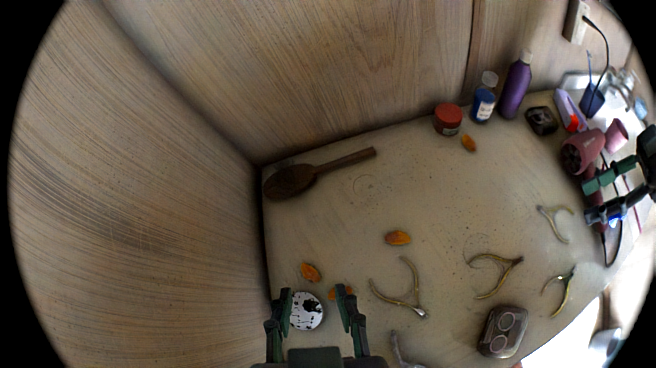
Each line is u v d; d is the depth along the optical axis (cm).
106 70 10.6
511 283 22.5
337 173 38.5
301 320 26.5
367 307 27.6
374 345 24.7
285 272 33.0
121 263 11.0
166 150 20.4
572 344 38.0
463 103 37.7
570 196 23.4
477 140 33.9
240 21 18.3
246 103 29.7
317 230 34.9
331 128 38.8
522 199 27.1
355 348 14.2
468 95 35.2
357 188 36.2
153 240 15.7
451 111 33.3
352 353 24.8
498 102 33.8
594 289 13.7
